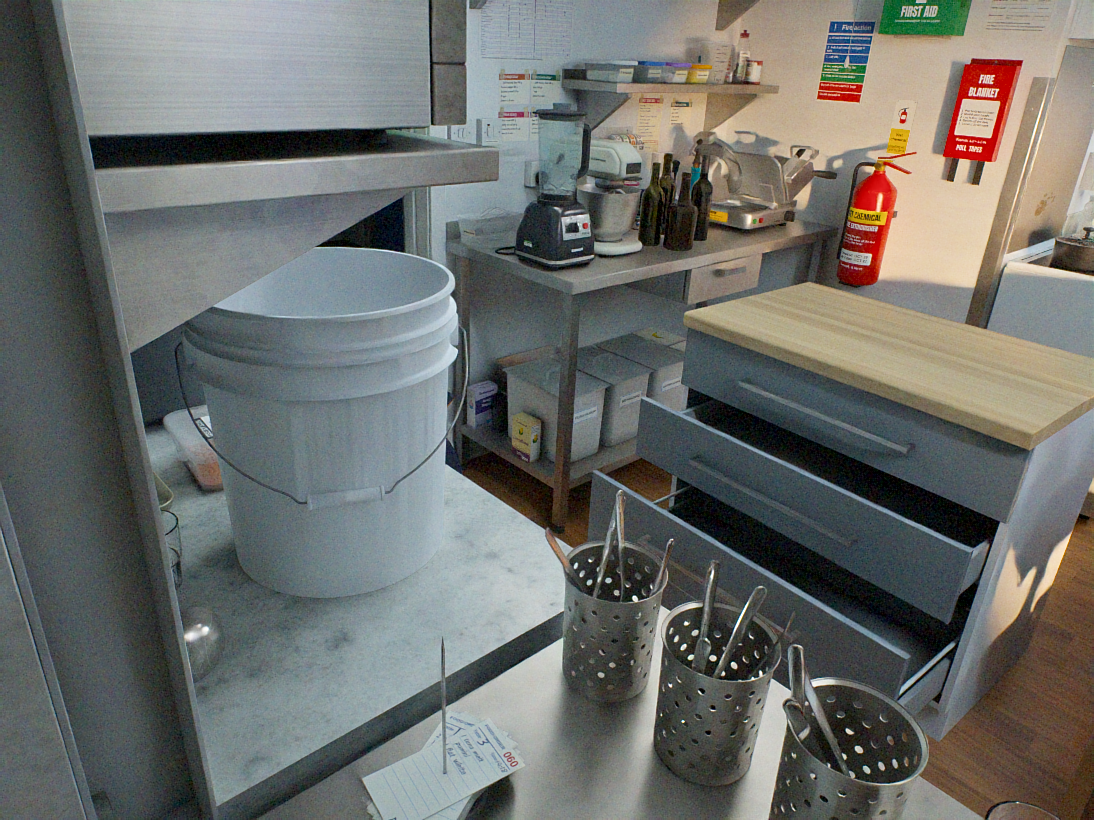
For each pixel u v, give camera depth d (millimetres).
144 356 1212
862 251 3009
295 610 901
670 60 3133
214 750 719
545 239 2328
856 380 1774
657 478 3043
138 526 556
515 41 2609
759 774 721
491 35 2539
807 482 1770
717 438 1950
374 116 669
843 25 3019
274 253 700
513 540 1048
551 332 3200
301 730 744
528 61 2673
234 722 749
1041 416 1580
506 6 2541
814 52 3133
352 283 1047
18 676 468
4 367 467
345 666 823
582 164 2411
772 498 1859
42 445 496
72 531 527
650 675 830
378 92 664
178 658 568
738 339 2007
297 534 882
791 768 611
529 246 2387
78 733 579
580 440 2696
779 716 786
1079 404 1647
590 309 3314
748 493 1868
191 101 569
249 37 581
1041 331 2822
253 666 817
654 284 2763
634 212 2532
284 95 613
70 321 483
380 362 817
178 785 656
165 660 608
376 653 843
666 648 679
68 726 520
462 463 3017
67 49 396
